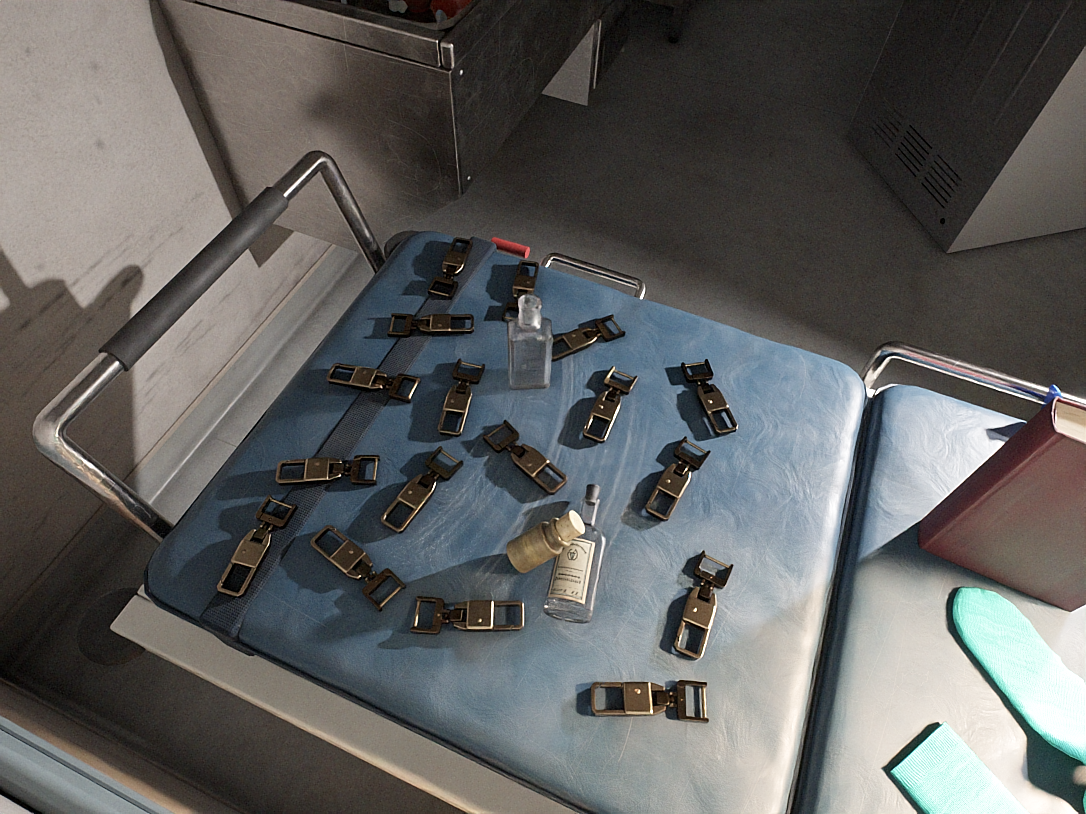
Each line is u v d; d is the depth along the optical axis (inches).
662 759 23.32
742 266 80.54
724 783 22.96
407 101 43.69
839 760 23.49
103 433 54.04
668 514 28.06
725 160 91.87
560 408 31.34
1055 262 82.49
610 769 23.10
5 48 38.36
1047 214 81.62
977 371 33.55
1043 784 23.22
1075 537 23.60
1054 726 23.91
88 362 50.50
